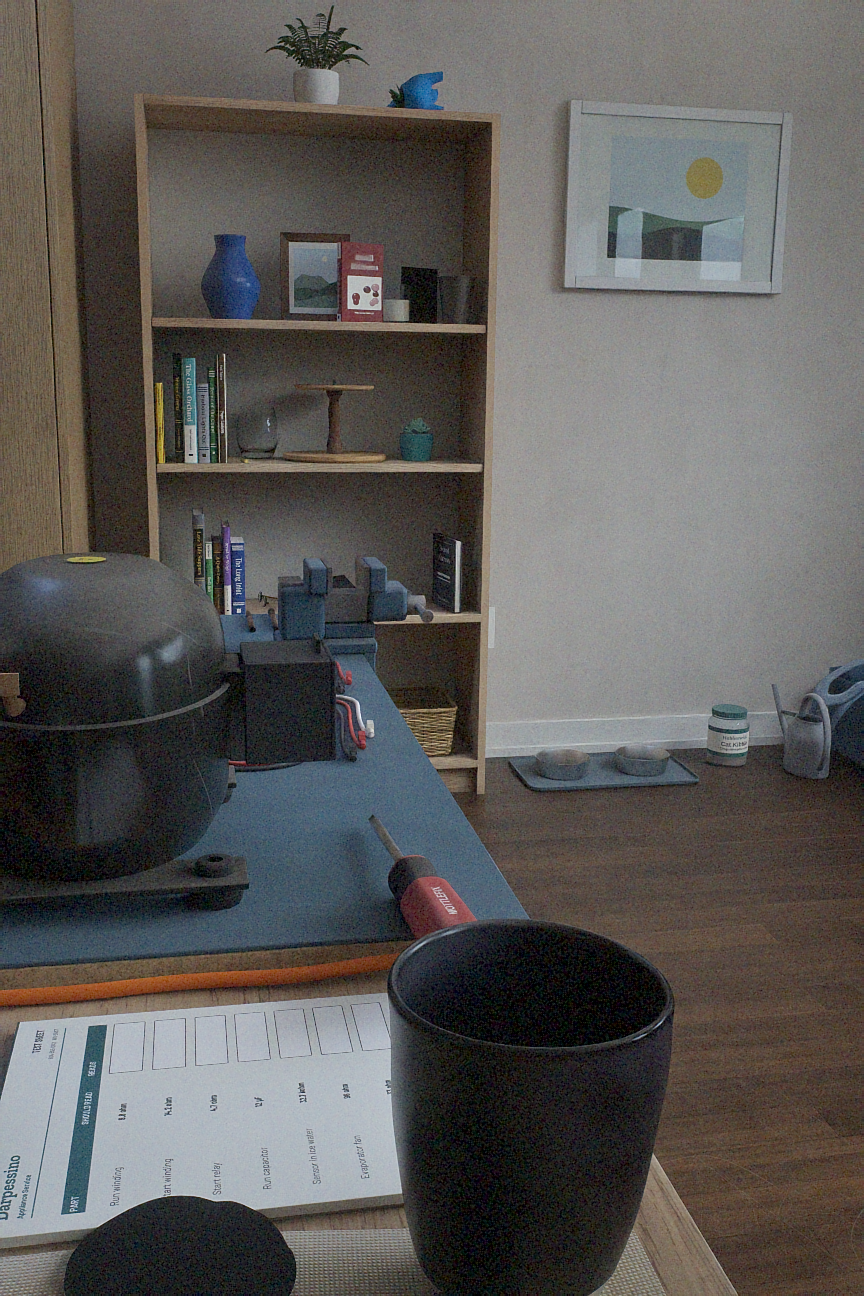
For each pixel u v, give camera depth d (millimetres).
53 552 2496
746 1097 1825
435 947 387
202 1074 493
